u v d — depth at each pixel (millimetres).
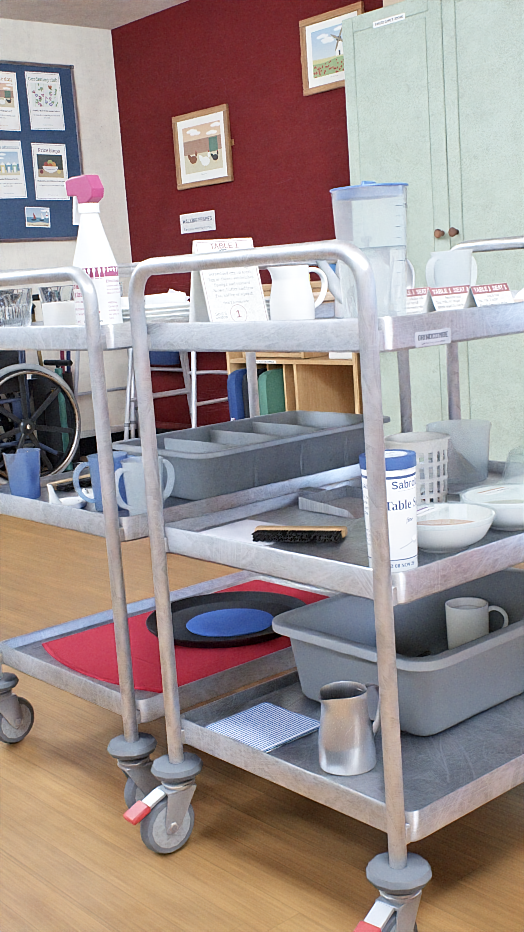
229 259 1566
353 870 1802
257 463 2163
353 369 4776
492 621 2225
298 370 5063
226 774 2179
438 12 4065
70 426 6099
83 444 6457
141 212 6436
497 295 1621
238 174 5756
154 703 2001
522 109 3866
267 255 1505
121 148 6480
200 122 5904
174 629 2423
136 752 1955
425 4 4102
